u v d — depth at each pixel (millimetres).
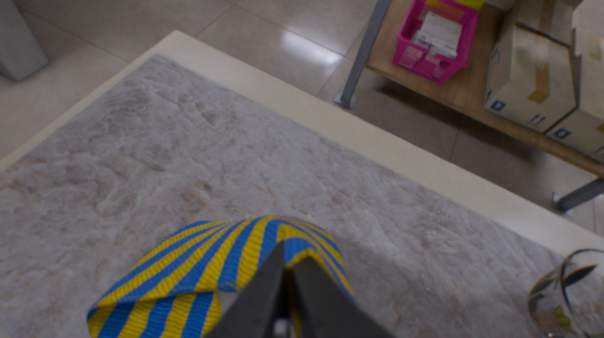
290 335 69
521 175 1319
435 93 1153
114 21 1367
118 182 220
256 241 115
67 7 1361
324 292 68
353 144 279
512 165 1339
